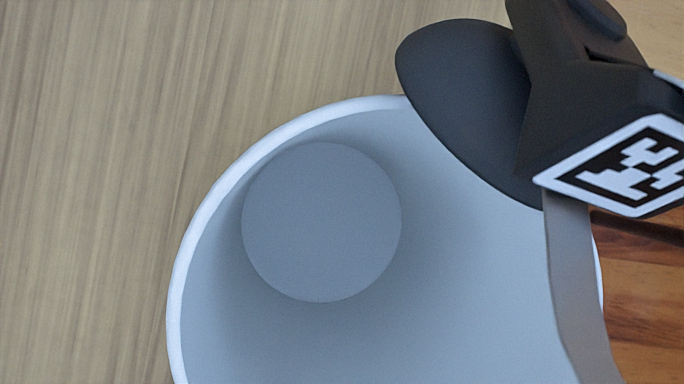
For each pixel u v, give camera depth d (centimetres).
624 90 7.3
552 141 8.0
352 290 23.0
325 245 22.7
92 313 22.4
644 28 55.0
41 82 21.4
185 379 12.0
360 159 22.6
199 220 11.7
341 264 22.9
